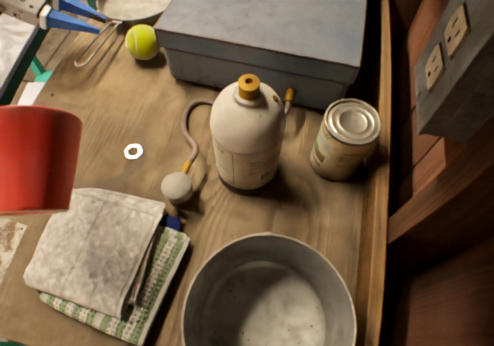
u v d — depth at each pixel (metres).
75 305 0.409
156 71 0.633
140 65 0.641
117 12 0.718
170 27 0.507
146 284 0.425
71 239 0.435
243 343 0.415
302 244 0.364
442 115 0.252
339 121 0.445
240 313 0.432
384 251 0.411
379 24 0.629
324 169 0.503
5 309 0.429
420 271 0.491
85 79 0.626
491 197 0.266
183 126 0.555
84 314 0.402
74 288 0.401
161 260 0.440
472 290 0.344
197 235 0.482
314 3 0.535
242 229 0.486
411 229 0.362
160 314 0.433
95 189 0.481
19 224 0.489
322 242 0.477
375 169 0.473
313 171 0.532
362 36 0.498
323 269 0.374
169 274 0.437
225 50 0.509
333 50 0.483
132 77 0.627
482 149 0.244
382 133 0.494
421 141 0.597
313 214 0.497
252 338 0.418
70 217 0.451
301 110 0.589
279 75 0.527
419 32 0.699
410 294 0.505
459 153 0.282
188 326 0.346
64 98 0.604
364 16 0.522
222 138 0.395
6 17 0.789
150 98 0.602
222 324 0.425
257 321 0.427
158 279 0.430
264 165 0.437
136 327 0.402
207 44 0.509
